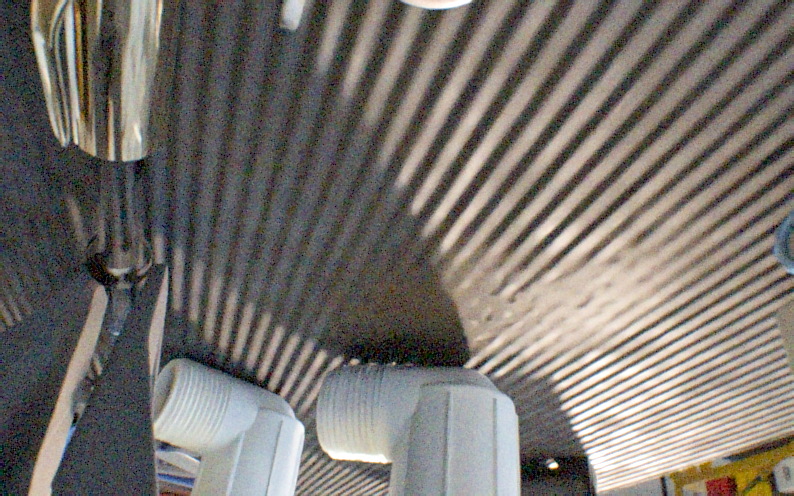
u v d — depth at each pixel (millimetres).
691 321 151
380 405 174
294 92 105
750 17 80
